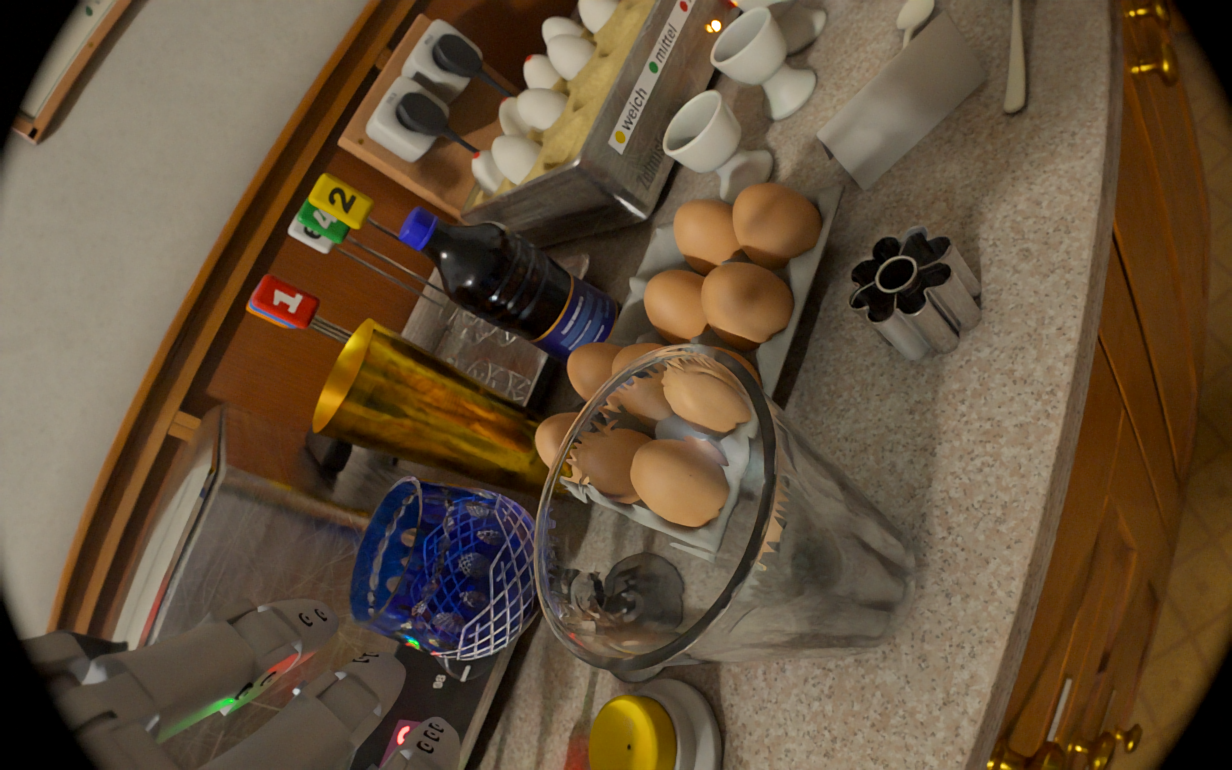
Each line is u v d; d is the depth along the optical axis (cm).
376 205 69.8
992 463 20.1
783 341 27.0
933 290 21.2
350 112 67.0
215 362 60.6
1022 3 27.4
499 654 32.6
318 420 33.7
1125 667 49.7
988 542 19.1
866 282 25.1
